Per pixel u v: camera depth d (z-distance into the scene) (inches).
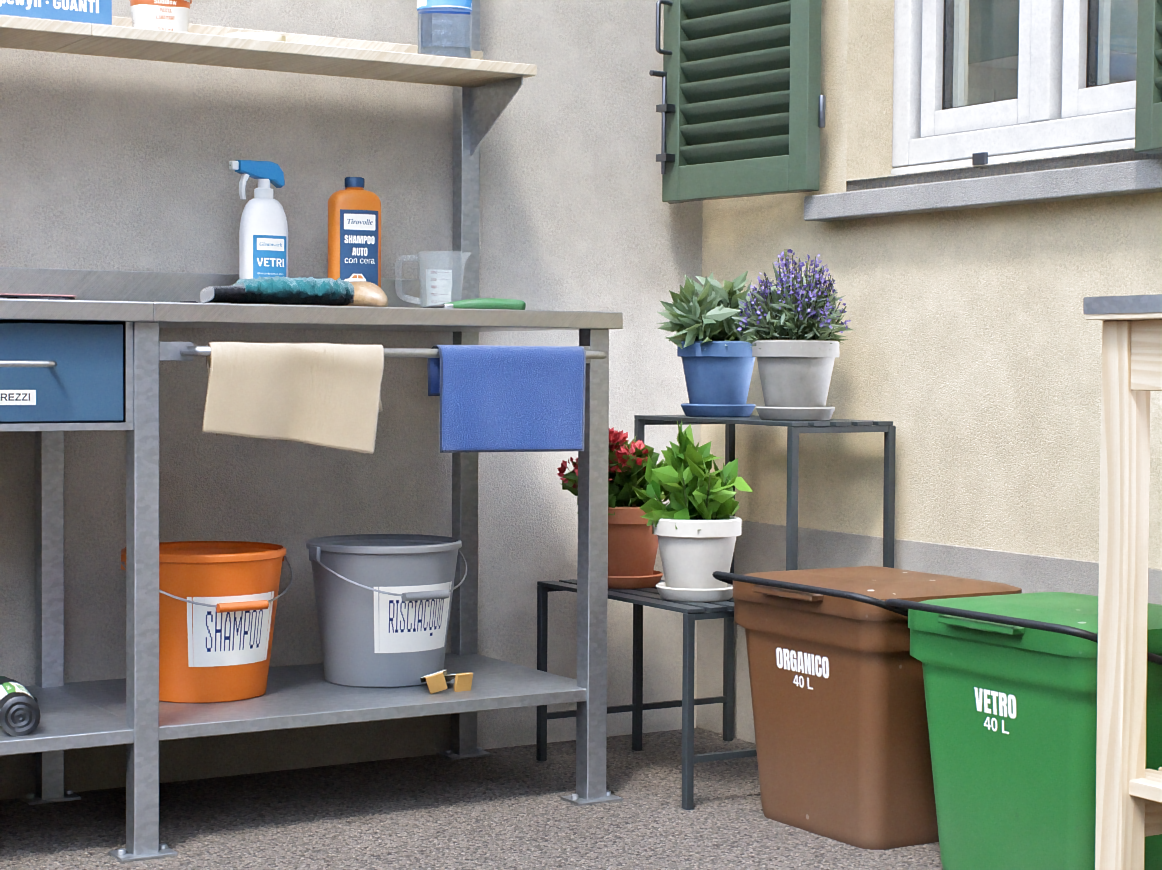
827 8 158.50
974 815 121.94
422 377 160.28
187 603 136.28
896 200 148.52
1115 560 106.01
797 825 137.09
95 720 130.78
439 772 154.85
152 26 140.58
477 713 163.76
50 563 143.74
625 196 169.17
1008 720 118.78
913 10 157.10
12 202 143.70
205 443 151.44
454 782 151.22
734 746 166.08
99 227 146.88
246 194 152.41
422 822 138.10
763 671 138.87
